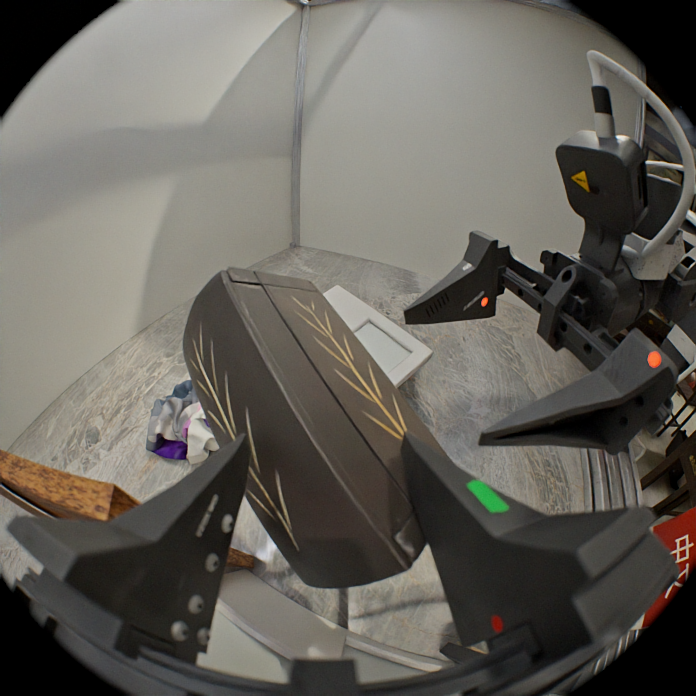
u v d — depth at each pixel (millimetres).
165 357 411
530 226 528
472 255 151
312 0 279
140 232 385
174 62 218
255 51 340
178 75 248
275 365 94
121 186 299
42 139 106
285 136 616
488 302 166
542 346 514
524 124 375
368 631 142
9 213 115
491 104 383
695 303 71
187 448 273
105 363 379
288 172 709
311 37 399
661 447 1004
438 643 124
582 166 68
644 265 77
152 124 281
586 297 101
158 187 374
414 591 175
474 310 166
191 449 253
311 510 77
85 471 213
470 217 600
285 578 183
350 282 675
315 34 389
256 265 746
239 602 115
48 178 157
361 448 90
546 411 73
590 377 69
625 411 65
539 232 522
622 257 93
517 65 271
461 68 348
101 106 166
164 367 391
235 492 73
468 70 344
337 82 495
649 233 69
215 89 342
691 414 835
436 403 375
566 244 495
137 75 179
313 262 776
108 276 353
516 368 447
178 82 261
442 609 155
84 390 319
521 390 400
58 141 137
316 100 554
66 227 232
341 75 476
